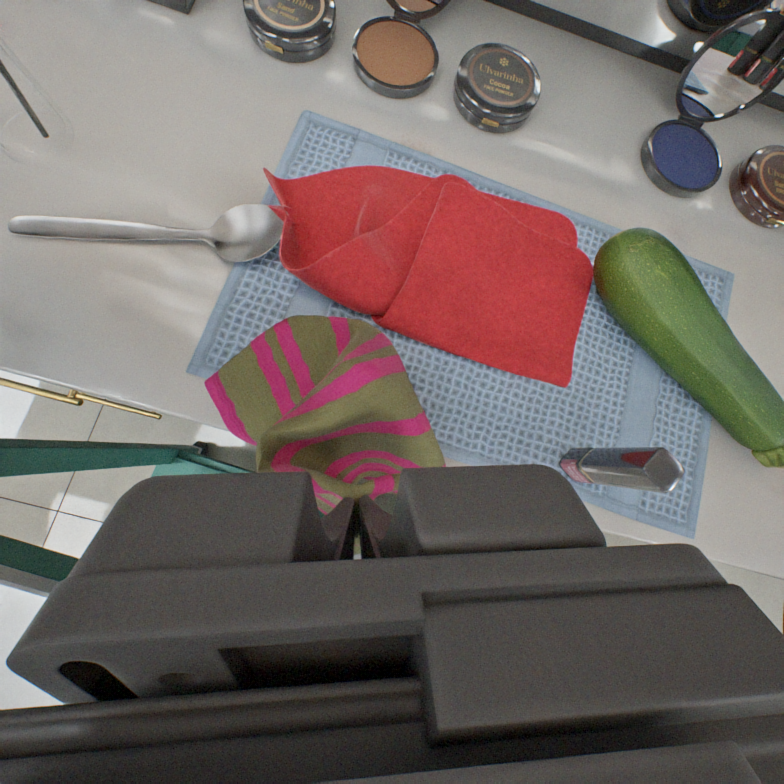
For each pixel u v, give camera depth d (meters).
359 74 0.278
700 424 0.266
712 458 0.266
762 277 0.298
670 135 0.301
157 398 0.227
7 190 0.237
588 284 0.272
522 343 0.254
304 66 0.279
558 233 0.276
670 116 0.314
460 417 0.245
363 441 0.200
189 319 0.237
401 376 0.191
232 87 0.268
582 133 0.300
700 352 0.231
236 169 0.258
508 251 0.265
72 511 0.986
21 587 0.184
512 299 0.262
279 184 0.251
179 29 0.271
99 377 0.225
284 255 0.224
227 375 0.221
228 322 0.237
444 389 0.247
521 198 0.279
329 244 0.253
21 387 0.441
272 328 0.226
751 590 1.181
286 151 0.262
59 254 0.234
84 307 0.231
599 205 0.290
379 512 0.107
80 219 0.236
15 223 0.233
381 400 0.169
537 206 0.278
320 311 0.246
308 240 0.251
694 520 0.253
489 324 0.254
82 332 0.228
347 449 0.205
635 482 0.188
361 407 0.165
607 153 0.300
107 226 0.238
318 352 0.231
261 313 0.241
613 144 0.302
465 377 0.250
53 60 0.255
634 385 0.265
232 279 0.242
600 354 0.266
